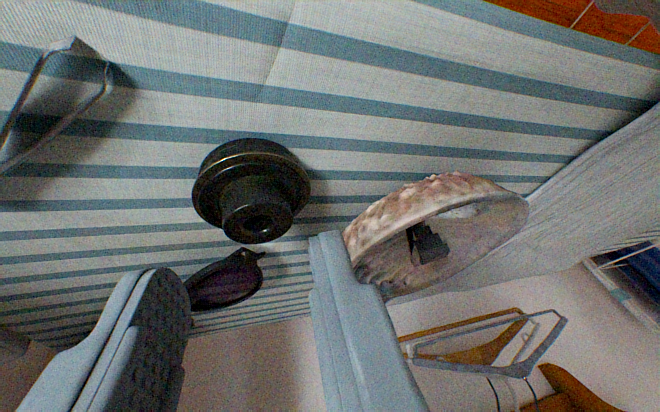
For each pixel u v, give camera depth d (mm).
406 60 111
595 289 915
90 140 104
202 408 442
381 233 137
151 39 83
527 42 122
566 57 134
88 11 76
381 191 183
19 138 97
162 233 159
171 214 148
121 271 179
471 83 129
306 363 526
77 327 227
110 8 76
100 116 97
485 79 130
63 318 208
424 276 251
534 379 645
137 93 94
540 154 198
